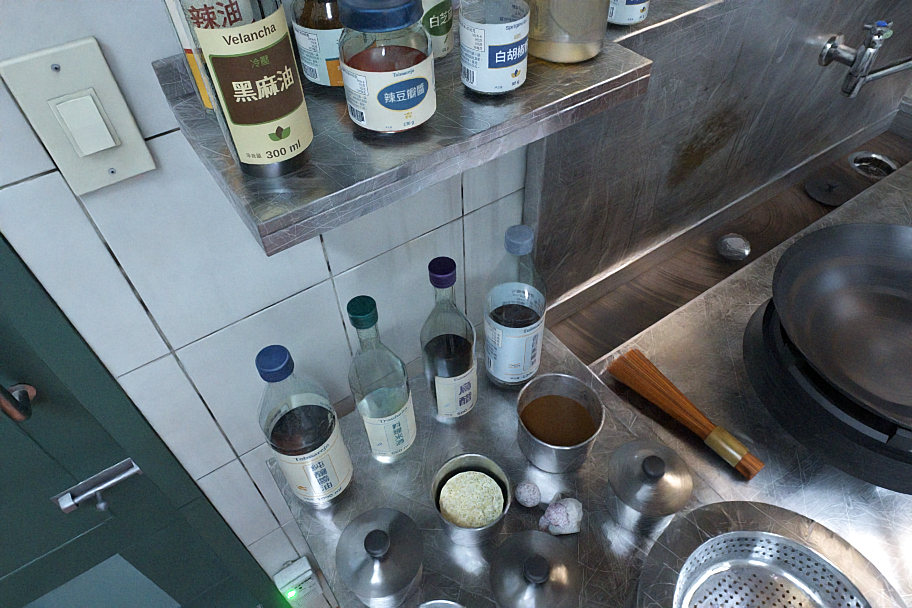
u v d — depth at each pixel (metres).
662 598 0.554
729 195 1.210
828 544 0.582
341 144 0.459
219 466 0.870
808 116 1.197
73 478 0.871
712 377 0.951
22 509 0.854
